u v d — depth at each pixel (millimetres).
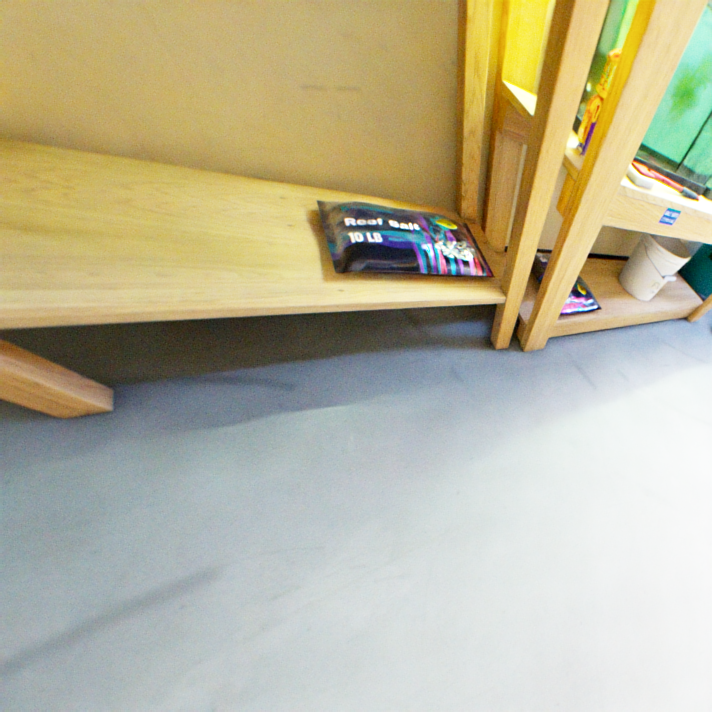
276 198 536
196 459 458
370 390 631
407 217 581
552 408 823
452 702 438
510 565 569
